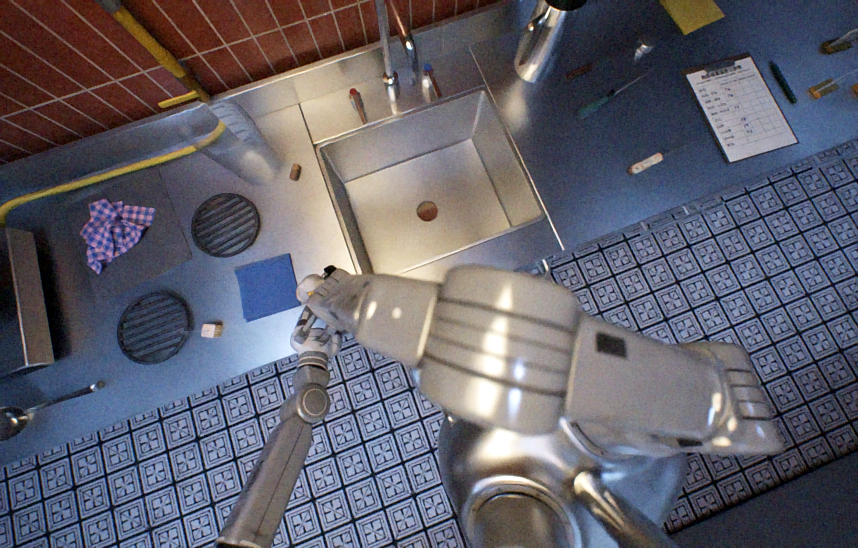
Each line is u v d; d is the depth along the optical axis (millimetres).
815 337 1657
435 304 232
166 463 1565
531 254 865
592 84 956
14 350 751
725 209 1782
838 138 922
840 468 1447
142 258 866
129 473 1558
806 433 1576
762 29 988
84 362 821
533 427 176
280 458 499
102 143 836
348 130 933
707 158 912
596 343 218
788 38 981
